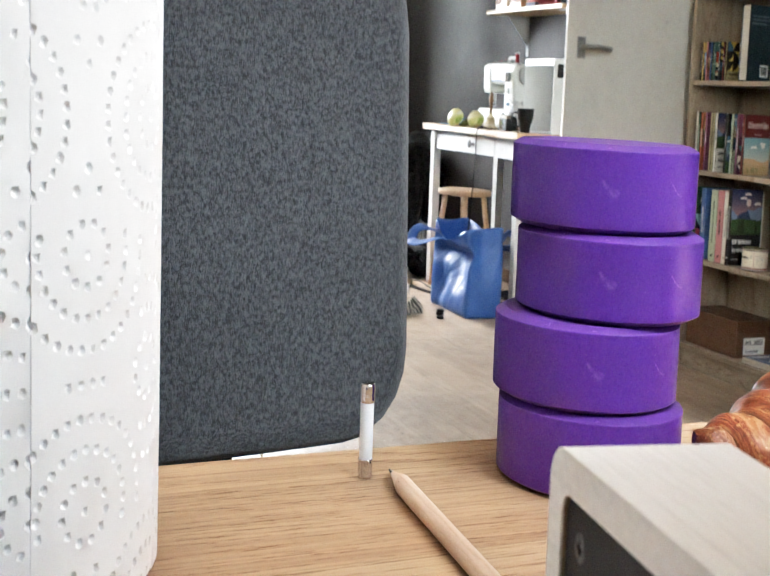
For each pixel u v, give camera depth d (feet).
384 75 3.368
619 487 0.693
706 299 16.203
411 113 27.025
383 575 1.236
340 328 3.310
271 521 1.370
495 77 20.788
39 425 1.041
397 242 3.408
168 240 3.021
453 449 1.691
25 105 1.004
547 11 20.198
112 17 1.062
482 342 16.832
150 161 1.145
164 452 3.044
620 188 1.462
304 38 3.222
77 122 1.038
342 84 3.292
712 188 15.563
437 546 1.324
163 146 3.007
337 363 3.307
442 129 21.032
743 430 1.528
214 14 3.074
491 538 1.357
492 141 19.527
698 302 1.539
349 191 3.314
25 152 1.009
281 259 3.201
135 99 1.104
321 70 3.254
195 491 1.456
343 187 3.303
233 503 1.422
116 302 1.098
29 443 1.039
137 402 1.145
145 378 1.161
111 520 1.117
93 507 1.094
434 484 1.534
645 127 15.913
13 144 1.002
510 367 1.537
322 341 3.279
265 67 3.159
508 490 1.528
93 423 1.084
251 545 1.296
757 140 14.890
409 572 1.247
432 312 18.940
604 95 15.609
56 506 1.061
